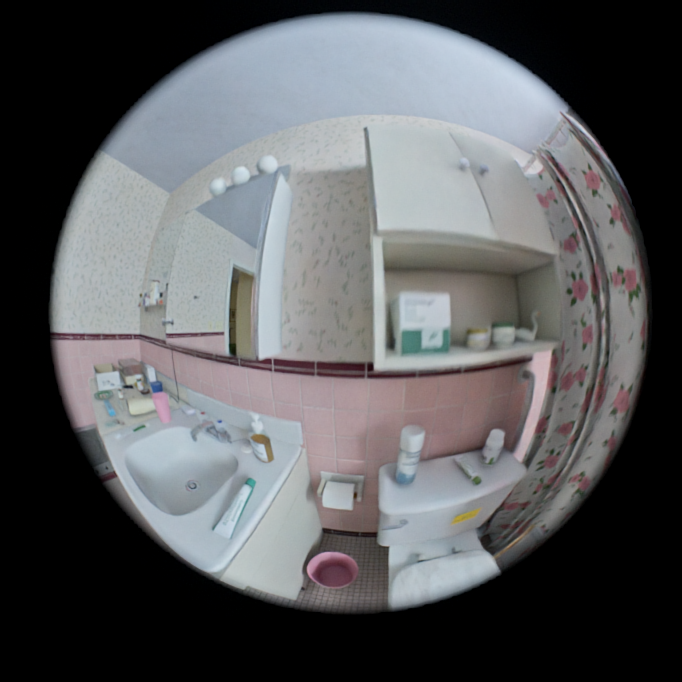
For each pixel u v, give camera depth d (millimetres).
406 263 437
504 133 392
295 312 521
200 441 371
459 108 372
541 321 317
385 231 296
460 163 280
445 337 321
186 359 573
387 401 464
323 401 486
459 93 268
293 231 542
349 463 461
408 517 232
